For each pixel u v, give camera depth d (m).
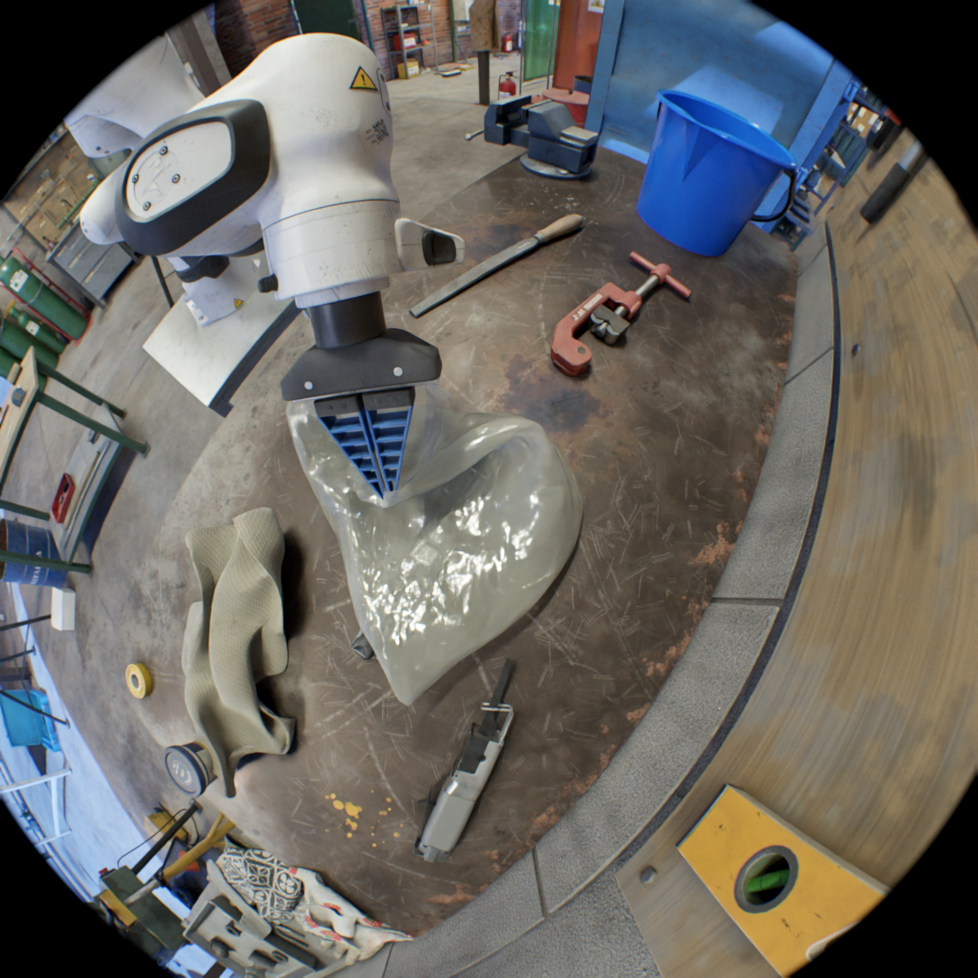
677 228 0.482
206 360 0.525
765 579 0.308
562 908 0.198
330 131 0.108
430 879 0.306
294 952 0.243
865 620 0.142
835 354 0.325
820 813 0.086
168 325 0.557
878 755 0.076
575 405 0.440
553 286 0.485
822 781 0.101
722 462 0.422
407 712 0.365
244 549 0.362
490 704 0.348
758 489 0.416
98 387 1.541
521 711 0.364
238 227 0.151
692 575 0.392
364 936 0.282
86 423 0.966
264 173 0.111
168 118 0.095
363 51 0.084
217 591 0.344
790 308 0.491
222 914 0.269
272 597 0.376
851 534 0.192
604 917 0.154
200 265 0.422
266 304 0.546
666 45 0.577
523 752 0.352
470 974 0.158
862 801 0.066
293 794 0.335
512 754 0.352
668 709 0.329
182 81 0.074
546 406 0.440
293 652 0.379
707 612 0.382
